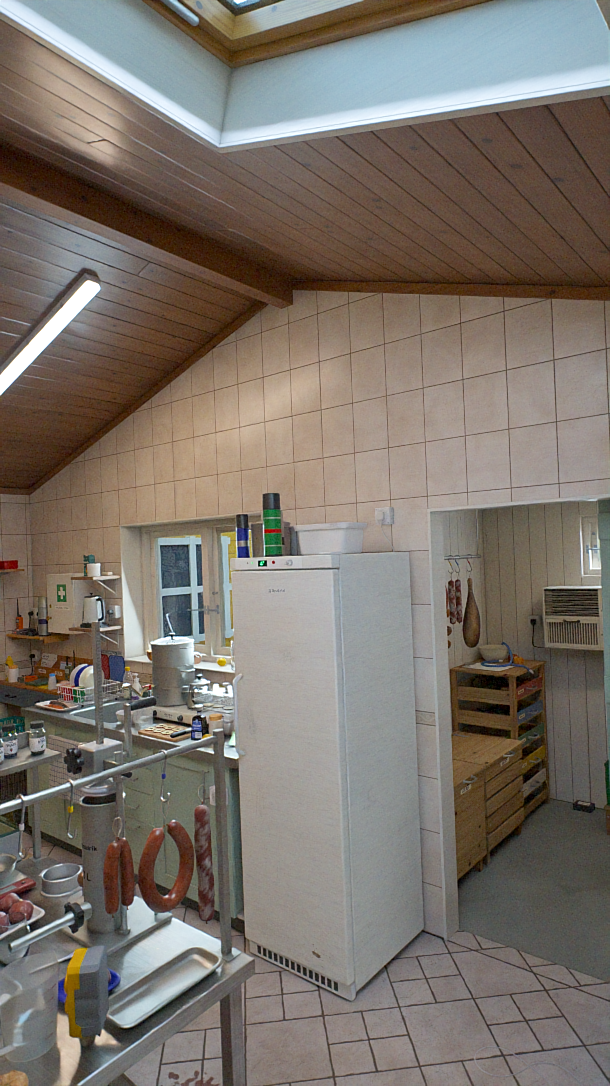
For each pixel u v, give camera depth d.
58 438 4.738
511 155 1.668
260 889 2.970
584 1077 2.279
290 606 2.824
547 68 1.345
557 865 3.793
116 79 1.673
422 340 3.129
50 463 5.103
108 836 1.705
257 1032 2.555
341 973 2.690
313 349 3.546
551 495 2.761
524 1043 2.445
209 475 4.087
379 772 2.899
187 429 4.205
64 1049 1.315
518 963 2.915
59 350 3.711
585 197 1.827
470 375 2.979
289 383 3.658
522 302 2.822
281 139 1.812
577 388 2.686
